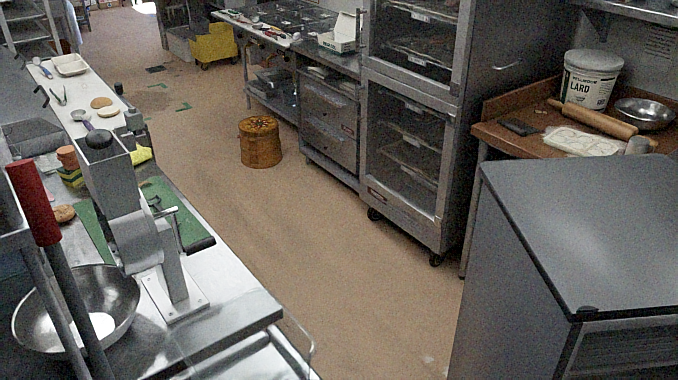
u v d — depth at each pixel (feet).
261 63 18.317
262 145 11.793
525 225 3.678
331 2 13.175
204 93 16.016
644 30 7.300
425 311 8.255
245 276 4.673
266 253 9.502
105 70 17.922
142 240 3.652
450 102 7.210
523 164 4.409
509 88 7.687
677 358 3.763
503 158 7.719
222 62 18.455
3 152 3.480
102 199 3.451
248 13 12.885
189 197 11.091
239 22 12.221
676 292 3.089
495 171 4.313
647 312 3.015
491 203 4.204
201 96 15.815
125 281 4.311
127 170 3.467
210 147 13.006
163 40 19.529
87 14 21.778
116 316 4.233
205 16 19.990
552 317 3.234
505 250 3.956
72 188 5.948
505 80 7.532
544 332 3.355
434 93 7.408
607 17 7.612
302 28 11.604
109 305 4.313
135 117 6.865
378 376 7.221
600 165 4.387
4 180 2.643
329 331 7.923
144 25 22.826
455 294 8.570
